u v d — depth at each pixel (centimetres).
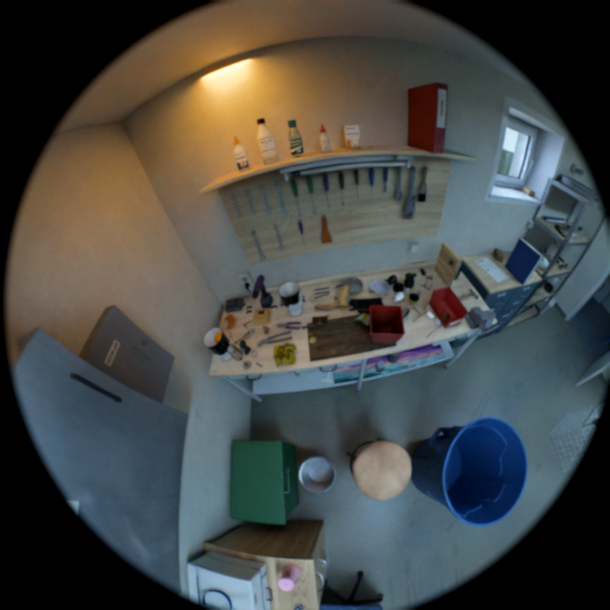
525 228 110.4
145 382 59.9
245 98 57.4
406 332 109.4
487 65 30.8
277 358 110.2
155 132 57.6
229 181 69.5
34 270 21.3
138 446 31.1
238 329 133.5
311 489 106.5
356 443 143.1
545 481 55.4
